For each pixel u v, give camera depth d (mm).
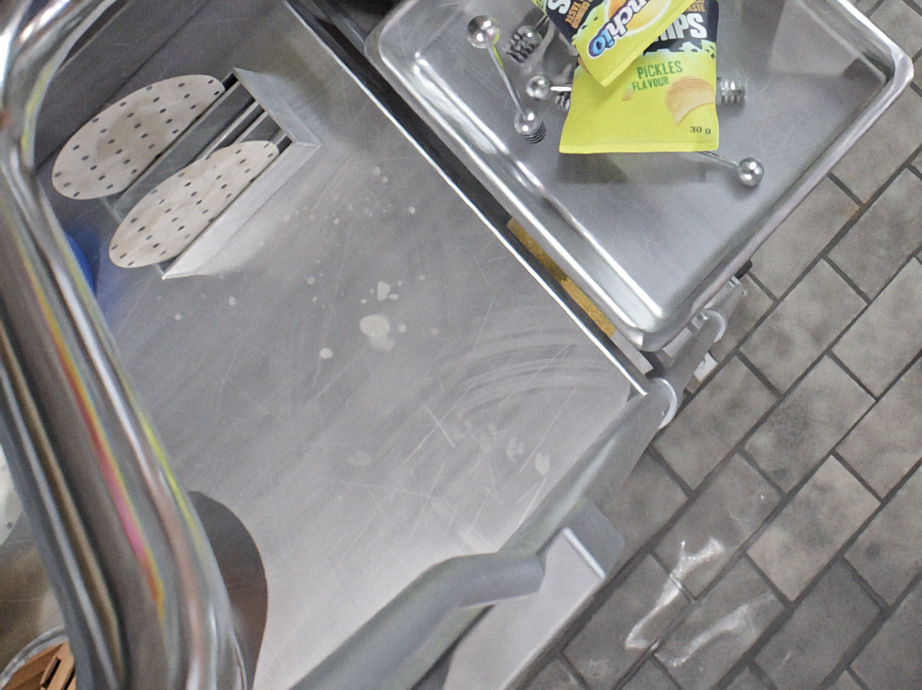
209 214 585
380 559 564
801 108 652
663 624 1380
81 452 135
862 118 584
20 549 589
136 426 142
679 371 665
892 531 1372
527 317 585
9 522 593
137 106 551
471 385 580
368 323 595
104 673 116
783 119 652
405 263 601
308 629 560
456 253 599
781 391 1431
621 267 642
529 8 690
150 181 607
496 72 682
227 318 606
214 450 589
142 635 119
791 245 1476
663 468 1427
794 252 1473
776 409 1427
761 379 1440
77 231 630
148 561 127
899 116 1501
